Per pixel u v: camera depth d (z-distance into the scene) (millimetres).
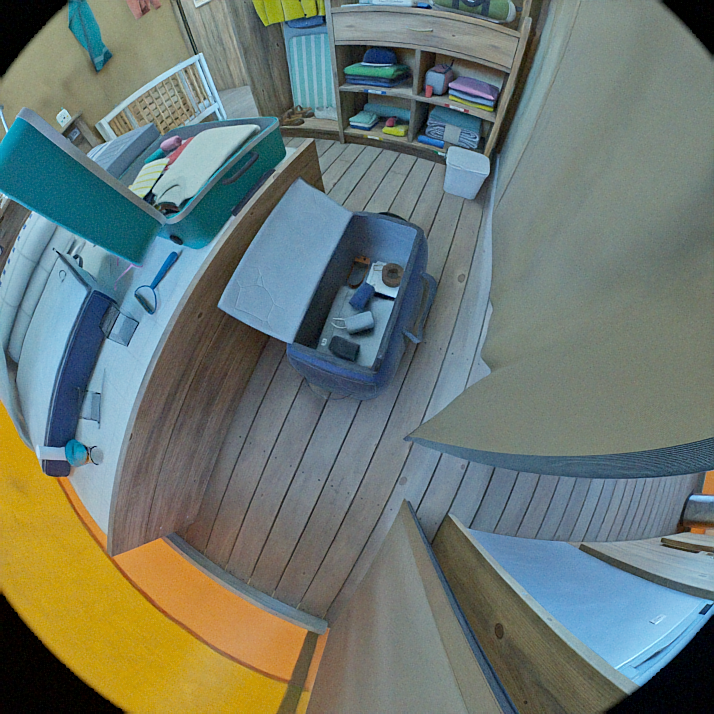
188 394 581
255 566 681
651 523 534
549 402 225
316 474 796
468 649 114
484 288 996
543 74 453
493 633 204
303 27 766
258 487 778
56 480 382
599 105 173
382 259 1027
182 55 879
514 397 345
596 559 392
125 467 375
